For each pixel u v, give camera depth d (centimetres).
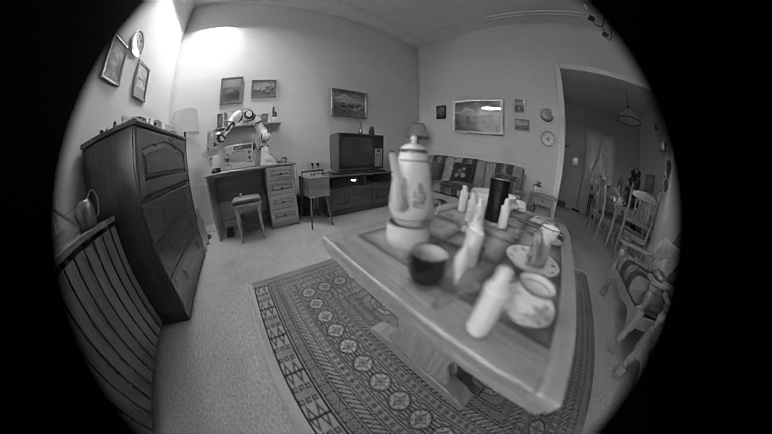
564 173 351.5
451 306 30.8
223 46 118.6
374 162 261.4
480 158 268.2
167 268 60.8
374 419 41.8
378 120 297.0
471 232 39.7
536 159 188.9
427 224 55.5
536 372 13.6
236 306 90.7
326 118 245.6
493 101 213.0
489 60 187.3
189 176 159.1
